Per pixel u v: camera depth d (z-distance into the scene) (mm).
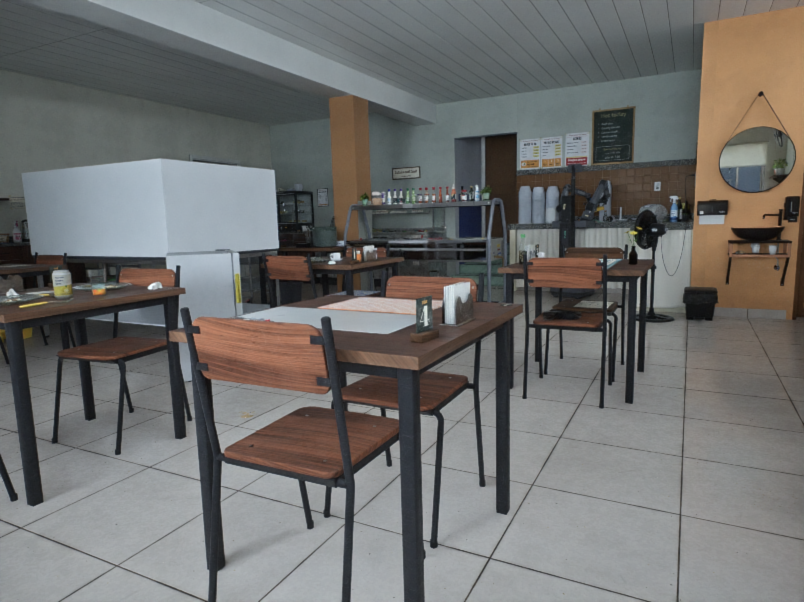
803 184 5124
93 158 7263
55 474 2374
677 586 1562
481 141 9637
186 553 1775
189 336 1386
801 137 5086
